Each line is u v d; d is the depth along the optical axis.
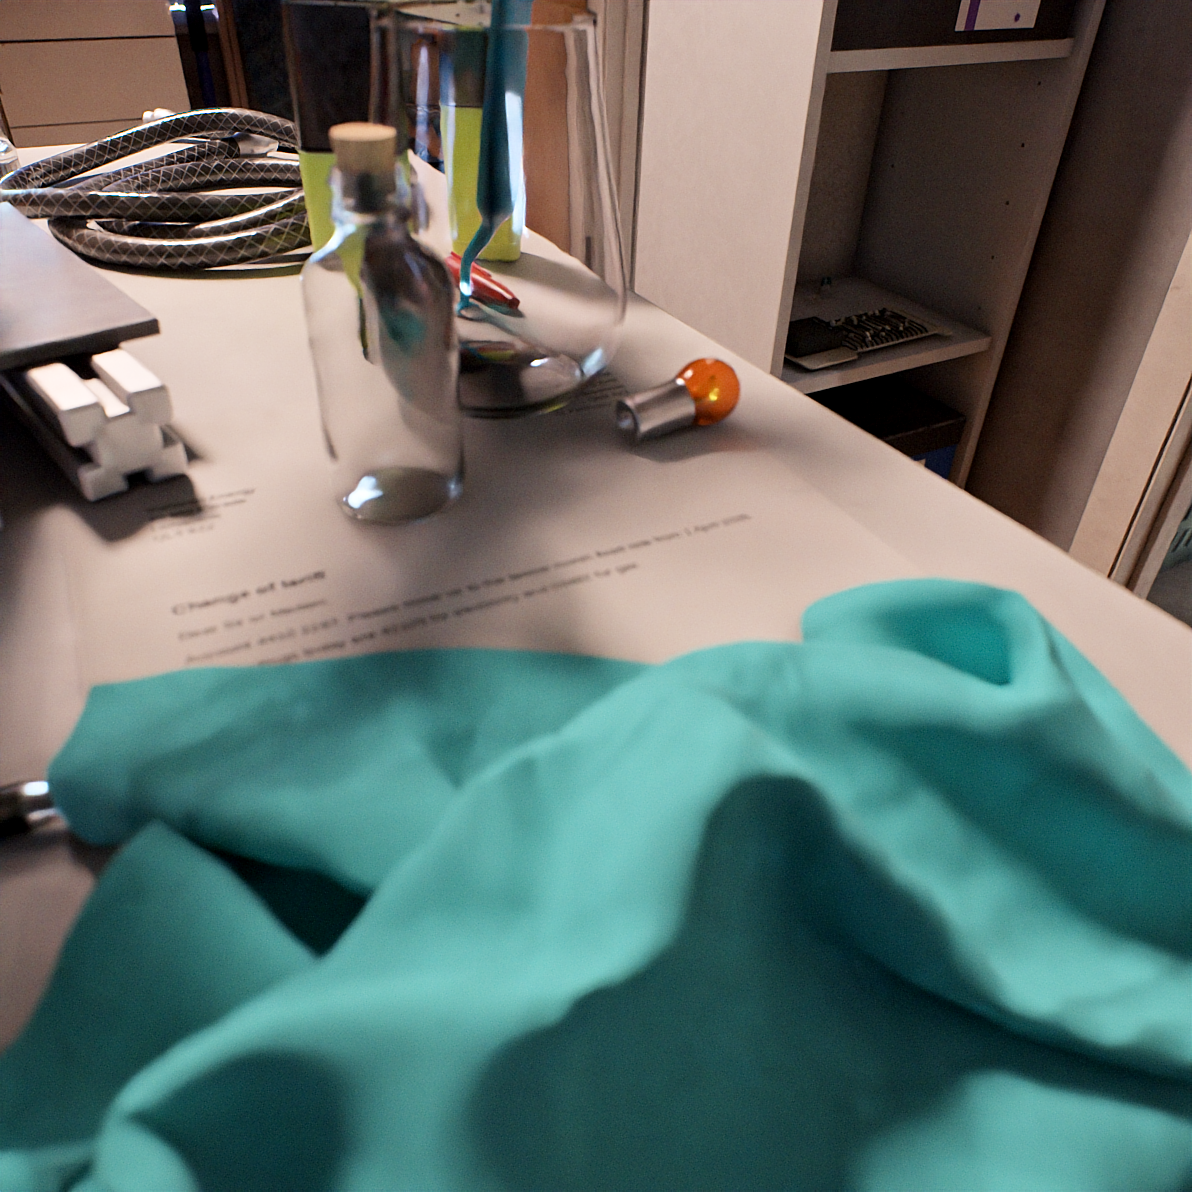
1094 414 1.188
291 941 0.155
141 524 0.278
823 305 1.310
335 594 0.255
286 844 0.163
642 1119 0.130
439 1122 0.114
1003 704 0.178
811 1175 0.140
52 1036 0.155
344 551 0.271
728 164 1.029
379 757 0.184
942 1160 0.145
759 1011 0.153
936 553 0.280
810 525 0.289
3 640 0.237
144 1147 0.111
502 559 0.270
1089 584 0.270
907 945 0.157
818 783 0.158
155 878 0.160
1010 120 1.135
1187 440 1.130
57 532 0.275
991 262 1.210
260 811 0.166
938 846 0.180
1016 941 0.171
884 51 0.931
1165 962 0.171
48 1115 0.147
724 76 0.997
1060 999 0.156
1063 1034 0.152
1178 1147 0.147
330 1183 0.116
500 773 0.160
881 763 0.185
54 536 0.273
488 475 0.307
